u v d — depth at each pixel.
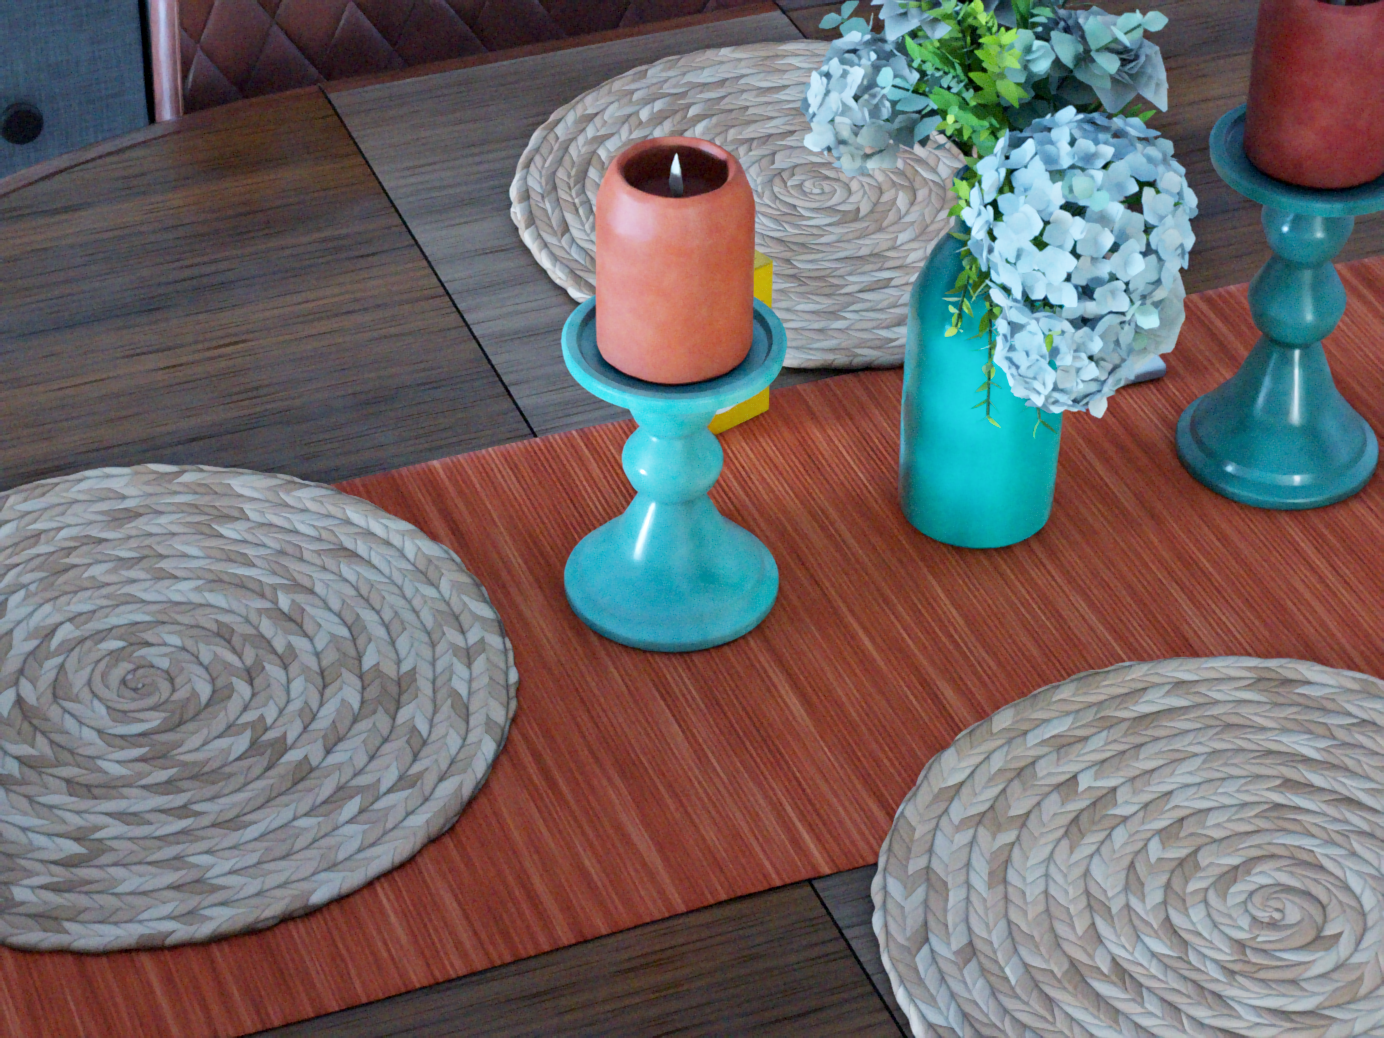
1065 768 1.611
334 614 1.695
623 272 1.580
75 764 1.605
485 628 1.688
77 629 1.684
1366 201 1.672
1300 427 1.778
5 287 1.936
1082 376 1.553
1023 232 1.521
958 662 1.683
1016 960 1.512
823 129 1.643
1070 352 1.547
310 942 1.524
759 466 1.808
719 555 1.693
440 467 1.803
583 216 1.987
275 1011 1.489
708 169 1.601
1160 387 1.870
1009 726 1.634
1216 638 1.700
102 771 1.602
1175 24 2.190
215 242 1.975
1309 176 1.680
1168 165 1.540
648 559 1.685
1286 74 1.656
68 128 2.679
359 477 1.798
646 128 2.066
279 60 2.163
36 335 1.898
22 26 2.615
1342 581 1.737
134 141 2.062
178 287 1.938
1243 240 1.990
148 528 1.748
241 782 1.597
